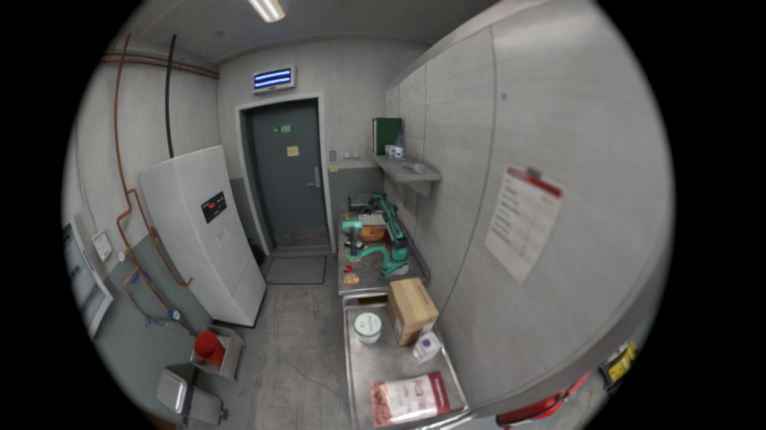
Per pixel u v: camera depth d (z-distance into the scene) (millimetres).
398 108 1390
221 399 574
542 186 309
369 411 407
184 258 901
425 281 1024
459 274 709
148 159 668
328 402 836
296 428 573
